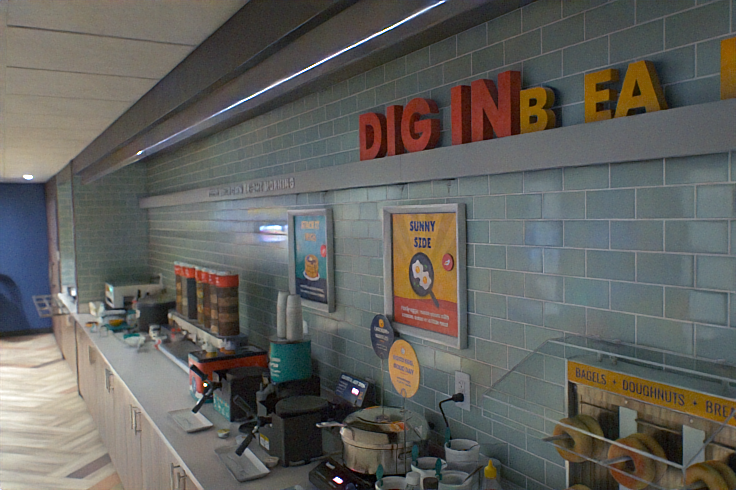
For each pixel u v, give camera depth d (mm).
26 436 5401
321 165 3078
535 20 1822
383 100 2558
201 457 2528
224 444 2667
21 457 4923
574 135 1607
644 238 1544
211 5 1834
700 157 1411
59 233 8295
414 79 2362
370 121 2533
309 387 2879
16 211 10049
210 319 3848
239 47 1910
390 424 2106
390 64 2501
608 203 1631
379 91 2582
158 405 3243
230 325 3589
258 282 3919
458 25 2036
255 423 2902
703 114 1311
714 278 1396
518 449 1963
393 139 2391
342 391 2739
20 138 4682
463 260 2133
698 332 1434
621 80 1581
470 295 2133
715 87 1375
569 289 1757
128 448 3863
